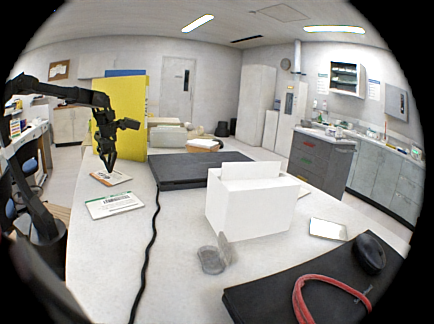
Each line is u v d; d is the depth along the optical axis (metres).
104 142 0.521
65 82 3.968
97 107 0.514
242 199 0.367
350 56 2.800
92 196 0.506
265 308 0.220
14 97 3.268
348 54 2.826
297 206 0.542
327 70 3.382
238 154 0.867
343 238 0.387
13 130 1.445
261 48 4.964
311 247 0.378
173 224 0.437
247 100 5.052
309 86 3.878
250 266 0.333
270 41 4.312
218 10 2.773
